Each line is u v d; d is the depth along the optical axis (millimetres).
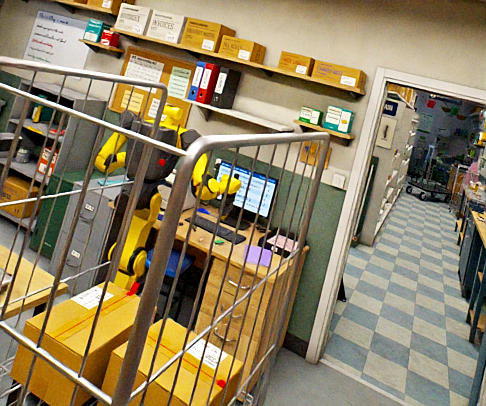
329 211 2867
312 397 2422
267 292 2261
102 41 3621
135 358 535
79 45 3951
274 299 2356
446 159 13566
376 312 3662
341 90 2984
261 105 3184
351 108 2936
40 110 3718
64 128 3793
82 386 557
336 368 2742
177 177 554
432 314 3916
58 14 4122
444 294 4473
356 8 3049
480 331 3829
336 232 2815
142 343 539
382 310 3730
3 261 1539
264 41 3269
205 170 615
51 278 1513
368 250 5235
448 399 2732
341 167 2890
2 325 625
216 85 3055
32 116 3793
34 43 4172
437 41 2808
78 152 3545
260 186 2919
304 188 2956
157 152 2122
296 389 2453
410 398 2642
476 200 6064
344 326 3291
